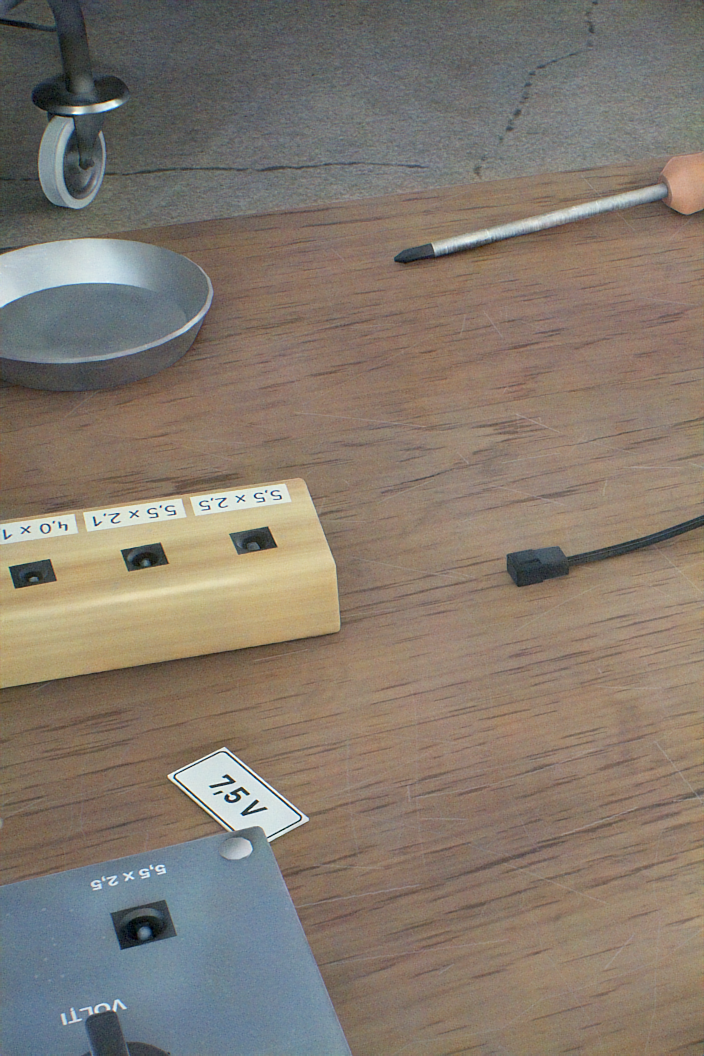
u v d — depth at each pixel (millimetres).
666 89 1863
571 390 560
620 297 603
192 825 417
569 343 580
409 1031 377
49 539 460
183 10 1965
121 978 325
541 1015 381
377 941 394
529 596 484
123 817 418
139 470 520
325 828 418
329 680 456
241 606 456
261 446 531
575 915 402
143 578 450
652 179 668
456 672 460
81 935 332
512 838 418
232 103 1798
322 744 439
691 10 2021
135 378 553
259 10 1973
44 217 1611
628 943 396
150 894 340
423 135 1762
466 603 481
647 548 502
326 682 456
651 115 1816
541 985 387
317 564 457
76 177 1616
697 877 412
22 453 524
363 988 384
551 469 528
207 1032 317
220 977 326
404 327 584
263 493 478
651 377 567
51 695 448
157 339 568
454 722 447
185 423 538
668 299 603
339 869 409
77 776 428
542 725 447
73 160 1598
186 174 1682
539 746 441
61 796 423
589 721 449
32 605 440
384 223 635
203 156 1710
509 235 622
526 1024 379
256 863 347
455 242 616
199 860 347
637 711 452
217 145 1729
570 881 409
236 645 462
